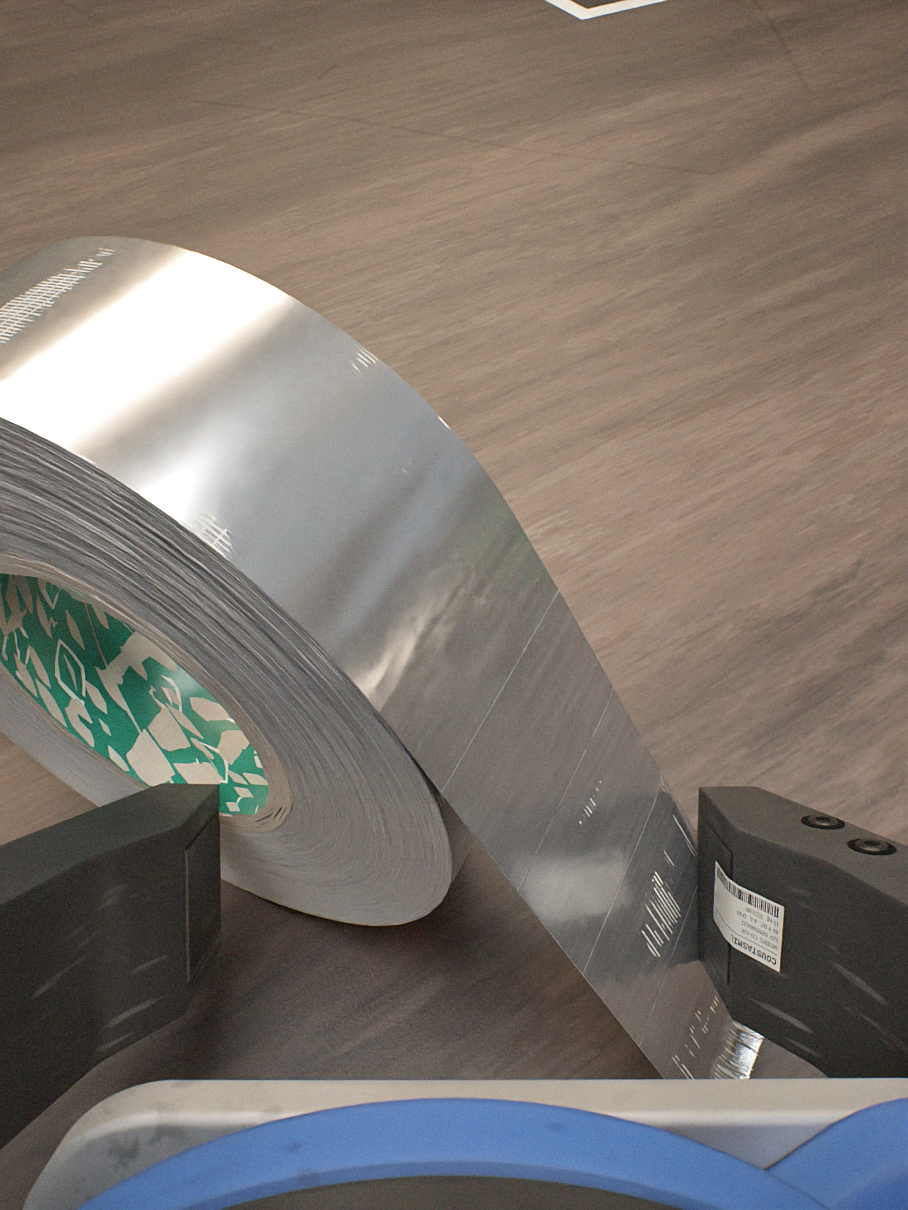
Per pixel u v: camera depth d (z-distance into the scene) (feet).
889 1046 0.331
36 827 0.566
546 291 0.938
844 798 0.574
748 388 0.835
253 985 0.505
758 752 0.596
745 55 1.323
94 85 1.276
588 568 0.698
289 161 1.124
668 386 0.837
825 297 0.927
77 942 0.358
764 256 0.977
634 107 1.214
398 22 1.416
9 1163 0.452
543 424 0.805
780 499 0.743
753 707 0.617
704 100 1.227
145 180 1.097
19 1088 0.329
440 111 1.211
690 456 0.777
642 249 0.988
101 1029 0.373
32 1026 0.335
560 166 1.110
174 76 1.293
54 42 1.379
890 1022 0.331
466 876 0.544
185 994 0.411
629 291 0.936
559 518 0.732
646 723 0.610
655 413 0.813
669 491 0.750
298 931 0.524
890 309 0.913
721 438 0.791
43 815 0.571
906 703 0.618
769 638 0.654
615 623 0.664
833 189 1.069
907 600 0.675
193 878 0.419
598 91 1.247
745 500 0.743
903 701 0.619
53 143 1.163
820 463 0.770
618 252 0.984
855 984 0.349
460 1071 0.477
